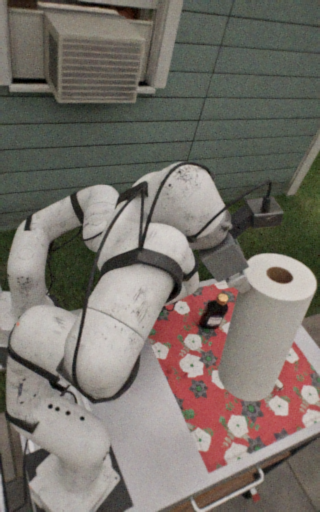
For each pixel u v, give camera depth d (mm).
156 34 2011
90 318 387
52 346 456
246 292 606
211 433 926
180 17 1957
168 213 473
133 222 493
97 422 594
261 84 2475
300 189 3572
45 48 1856
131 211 492
